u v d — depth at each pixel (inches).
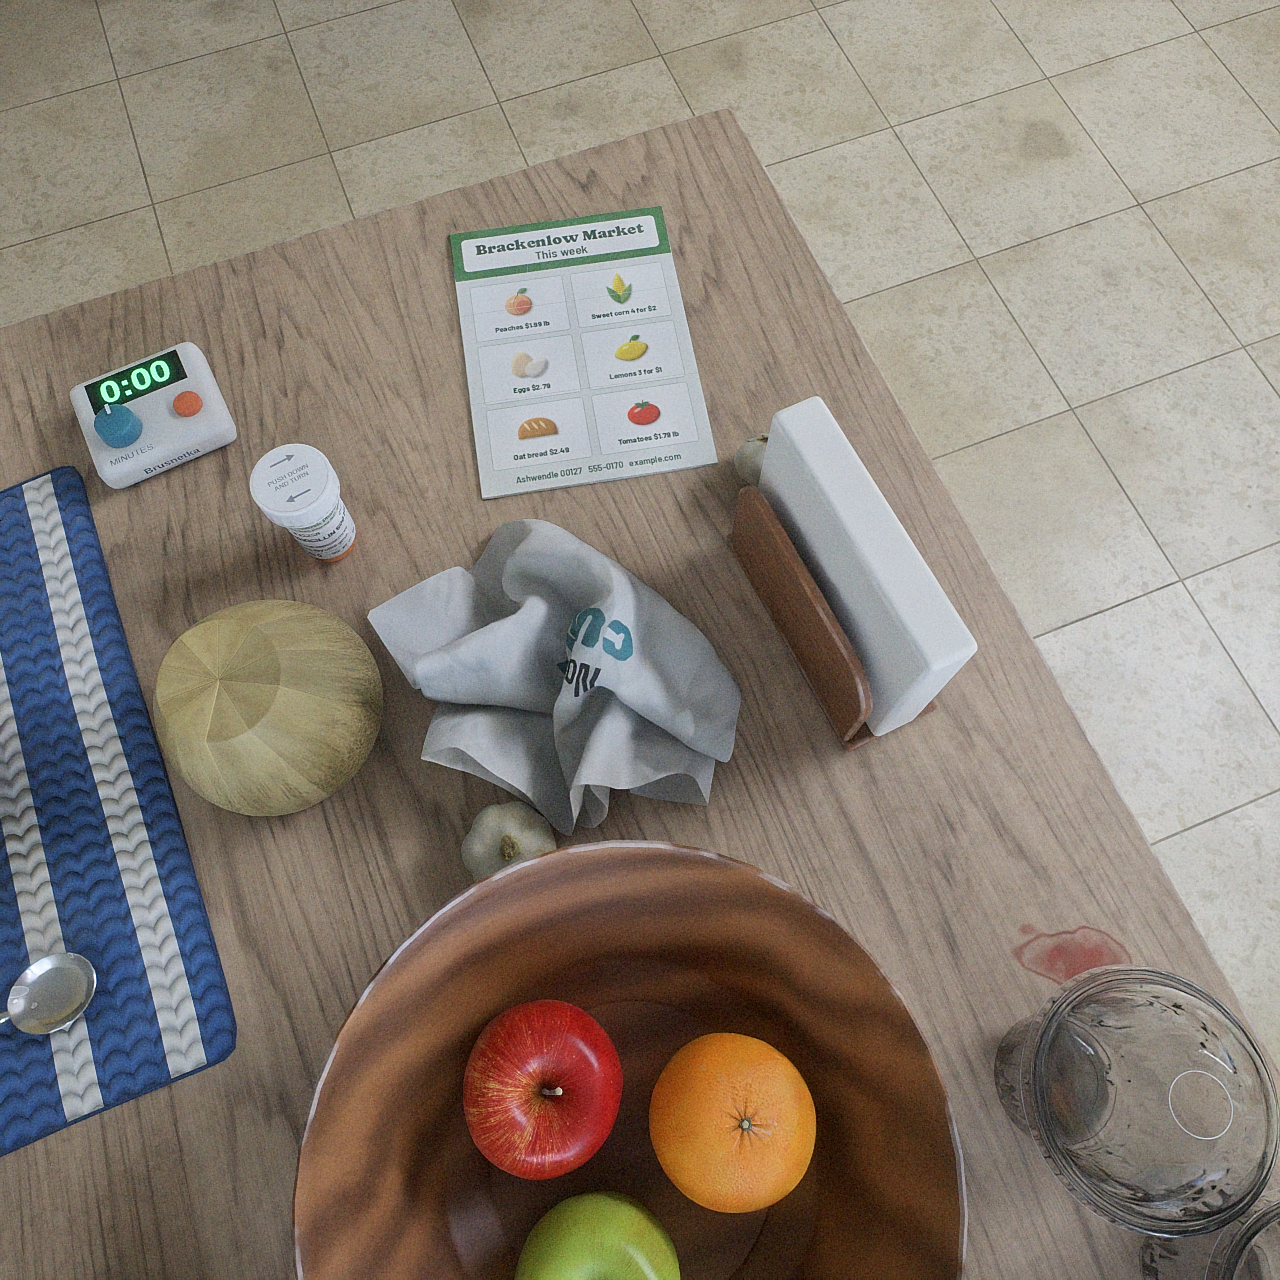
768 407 25.51
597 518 24.42
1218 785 51.72
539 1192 19.08
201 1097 19.91
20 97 69.19
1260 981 48.33
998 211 65.14
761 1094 17.21
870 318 62.21
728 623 23.43
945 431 59.31
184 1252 18.96
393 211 27.84
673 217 27.70
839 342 26.20
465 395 25.69
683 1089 17.49
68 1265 18.90
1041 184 65.92
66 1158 19.54
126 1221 19.15
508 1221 18.91
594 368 25.82
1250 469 58.28
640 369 25.80
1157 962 20.70
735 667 23.04
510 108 68.56
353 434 25.30
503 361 25.91
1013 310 62.36
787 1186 17.19
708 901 18.88
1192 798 51.49
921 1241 16.61
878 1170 17.71
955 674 20.67
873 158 66.79
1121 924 20.98
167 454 24.21
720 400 25.59
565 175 28.26
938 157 66.79
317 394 25.73
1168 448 58.81
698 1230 18.84
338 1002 20.52
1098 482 58.03
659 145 28.63
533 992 19.97
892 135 67.50
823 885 21.29
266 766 19.54
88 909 21.13
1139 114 68.03
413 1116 18.46
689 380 25.67
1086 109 68.22
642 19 71.50
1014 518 57.24
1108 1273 18.75
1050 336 61.66
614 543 24.18
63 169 66.87
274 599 21.59
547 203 27.91
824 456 19.23
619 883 18.89
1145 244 64.12
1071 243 64.18
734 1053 17.80
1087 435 59.15
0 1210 19.23
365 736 21.13
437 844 21.65
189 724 18.87
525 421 25.27
